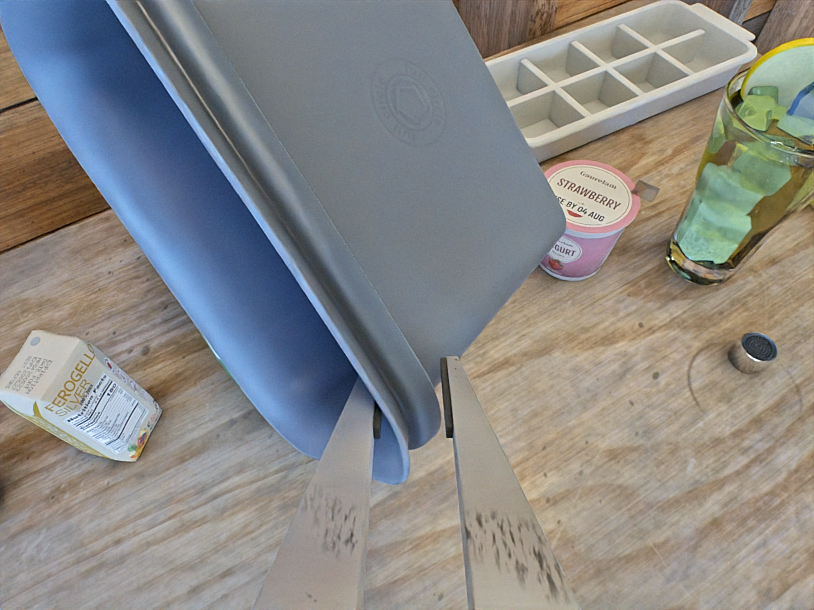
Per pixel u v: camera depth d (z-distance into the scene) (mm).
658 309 390
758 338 353
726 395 350
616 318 388
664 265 412
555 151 476
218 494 332
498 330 388
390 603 293
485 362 374
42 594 305
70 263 448
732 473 322
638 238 429
